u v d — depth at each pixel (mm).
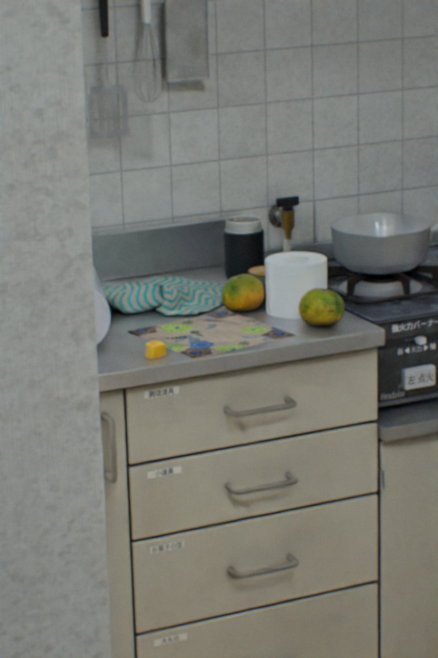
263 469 3193
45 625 1162
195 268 3666
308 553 3277
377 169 3811
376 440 3280
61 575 1158
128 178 3573
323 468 3246
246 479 3183
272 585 3260
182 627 3201
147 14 3440
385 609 3381
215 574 3203
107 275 3586
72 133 1088
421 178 3862
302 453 3219
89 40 3469
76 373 1128
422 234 3412
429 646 3447
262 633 3276
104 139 3531
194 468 3132
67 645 1172
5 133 1070
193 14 3489
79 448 1141
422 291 3459
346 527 3299
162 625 3182
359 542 3319
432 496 3364
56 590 1159
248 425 3158
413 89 3801
